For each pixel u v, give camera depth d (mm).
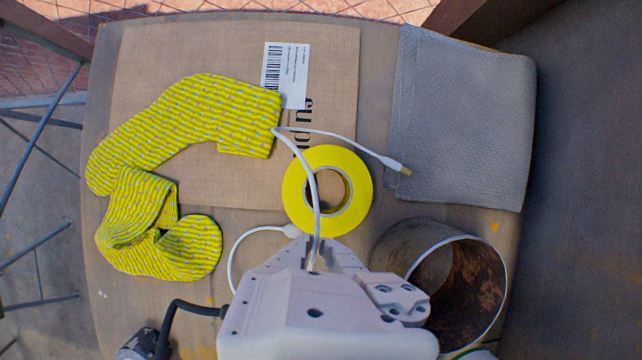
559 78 240
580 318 195
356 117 275
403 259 207
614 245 172
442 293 281
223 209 268
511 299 305
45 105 529
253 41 255
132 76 244
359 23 269
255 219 272
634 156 157
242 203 264
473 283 243
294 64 261
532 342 252
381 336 61
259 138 247
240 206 264
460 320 228
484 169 266
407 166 274
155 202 244
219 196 262
